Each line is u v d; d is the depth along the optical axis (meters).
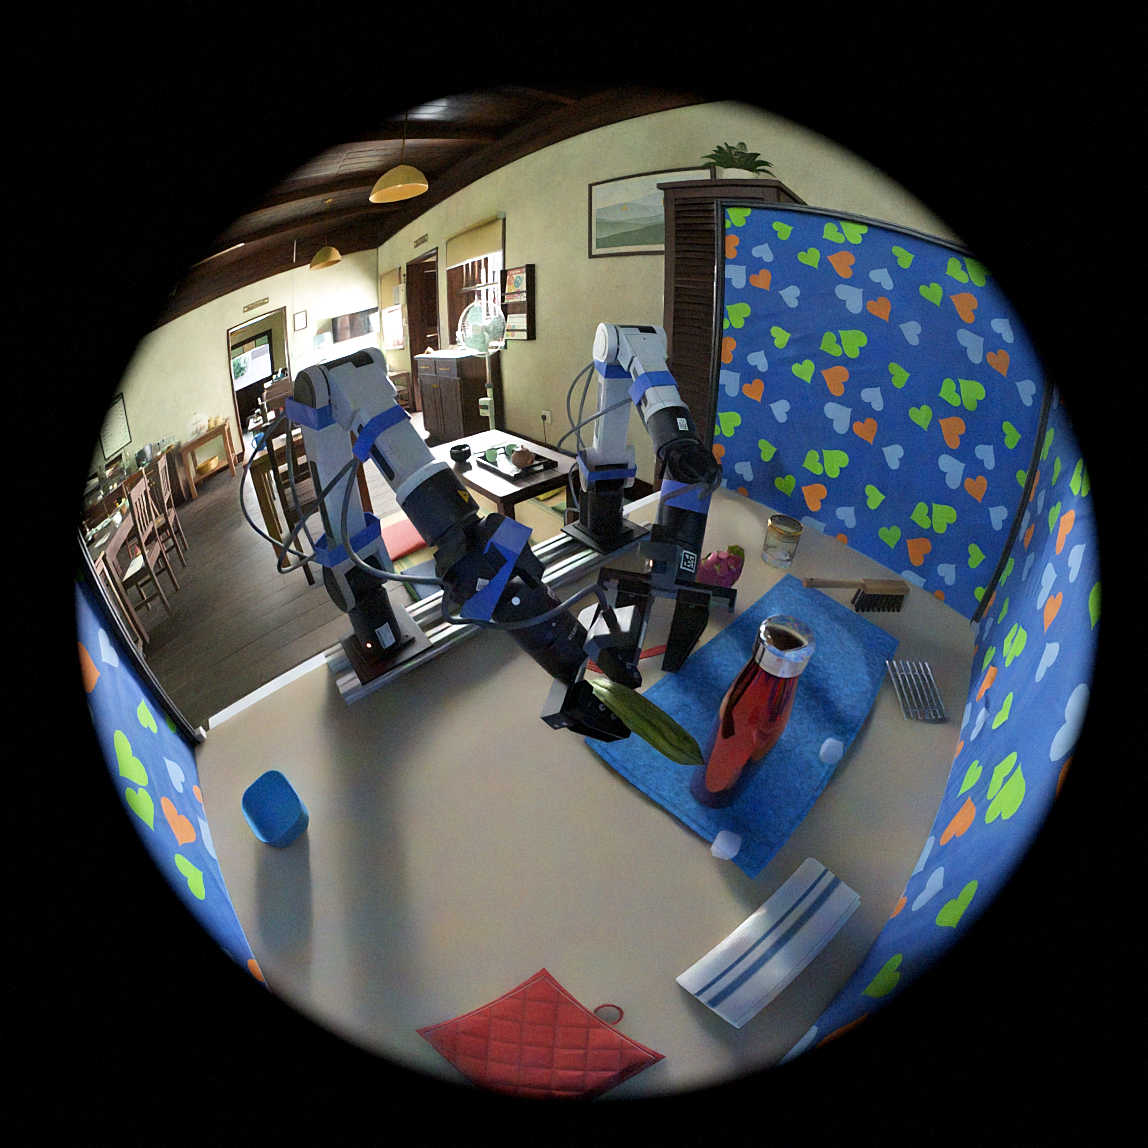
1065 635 0.209
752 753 0.358
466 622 0.385
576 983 0.281
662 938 0.324
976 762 0.340
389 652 0.600
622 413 0.693
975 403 0.498
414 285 3.807
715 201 0.661
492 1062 0.176
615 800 0.469
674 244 1.221
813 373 0.791
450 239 2.798
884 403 0.690
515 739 0.538
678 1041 0.208
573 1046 0.204
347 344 4.639
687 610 0.438
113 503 2.335
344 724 0.534
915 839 0.355
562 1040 0.211
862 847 0.373
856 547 0.904
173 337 2.358
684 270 1.267
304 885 0.323
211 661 1.493
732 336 0.897
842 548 0.916
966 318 0.407
